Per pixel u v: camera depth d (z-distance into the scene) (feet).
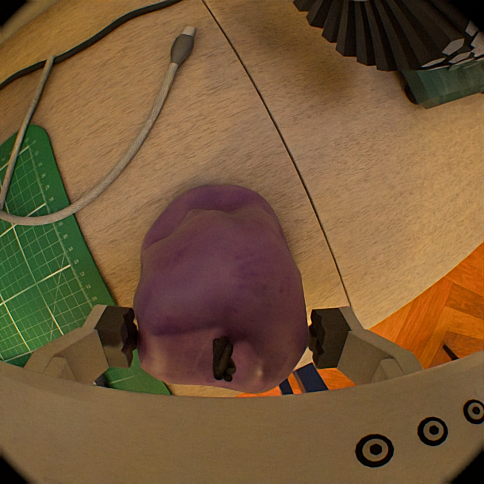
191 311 0.285
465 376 0.167
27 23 0.491
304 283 0.683
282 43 0.589
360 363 0.279
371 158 0.653
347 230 0.674
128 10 0.532
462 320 4.240
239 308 0.291
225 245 0.298
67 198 0.590
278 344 0.281
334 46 0.599
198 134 0.609
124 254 0.633
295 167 0.649
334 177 0.651
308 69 0.605
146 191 0.617
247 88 0.602
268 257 0.309
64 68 0.541
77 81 0.554
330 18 0.334
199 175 0.623
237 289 0.290
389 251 0.694
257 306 0.290
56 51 0.527
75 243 0.607
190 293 0.283
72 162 0.587
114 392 0.173
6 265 0.592
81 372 0.257
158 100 0.565
